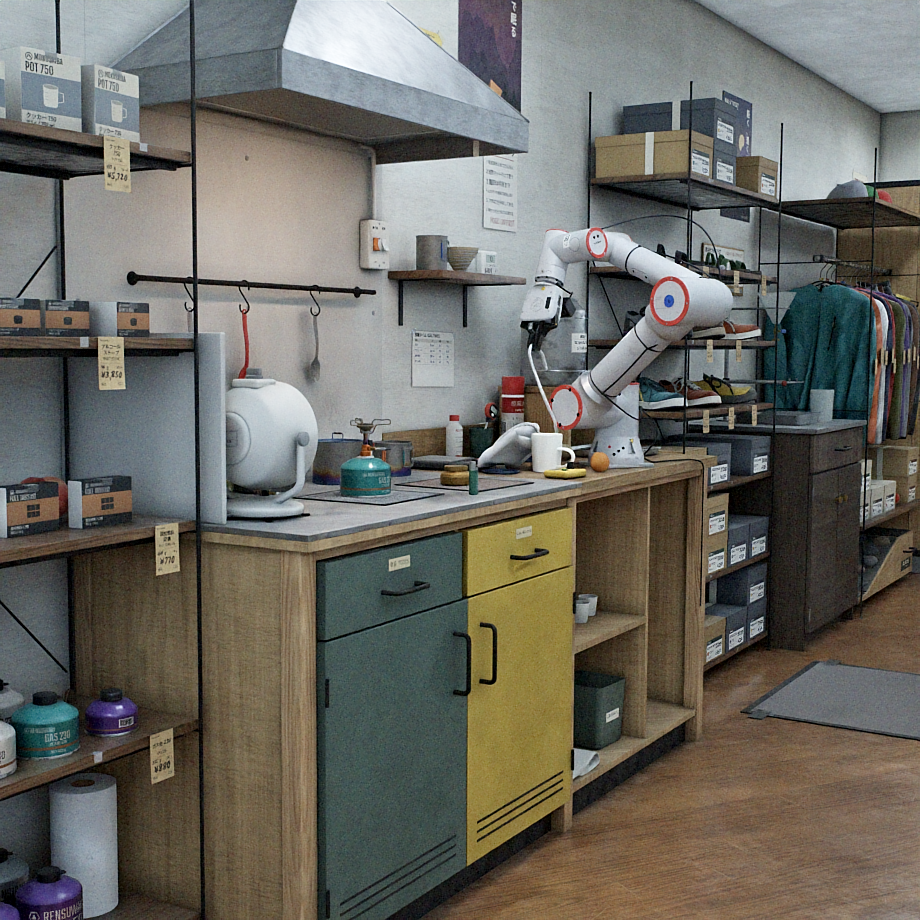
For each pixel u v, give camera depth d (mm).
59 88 2062
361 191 3258
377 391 3360
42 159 2223
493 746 2791
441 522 2554
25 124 1953
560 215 4194
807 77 6285
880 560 6129
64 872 2186
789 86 6064
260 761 2311
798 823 3213
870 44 5763
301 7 2483
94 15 2518
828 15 5261
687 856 3002
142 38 2626
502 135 2954
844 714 4150
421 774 2553
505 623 2809
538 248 4080
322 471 2971
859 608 5849
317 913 2463
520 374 3891
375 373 3349
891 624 5517
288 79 2310
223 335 2288
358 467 2706
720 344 4452
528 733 2924
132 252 2616
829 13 5229
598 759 3345
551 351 3793
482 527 2709
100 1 2529
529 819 2949
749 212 5685
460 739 2673
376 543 2422
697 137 4189
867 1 5044
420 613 2523
